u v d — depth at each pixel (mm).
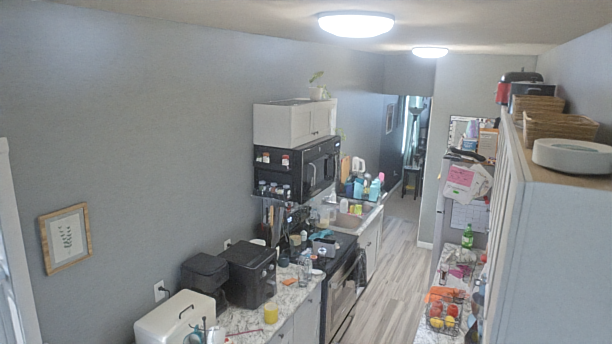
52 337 1663
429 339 2195
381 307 4005
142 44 1905
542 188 1014
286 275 2840
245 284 2372
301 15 1736
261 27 2330
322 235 3476
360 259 3368
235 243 2626
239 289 2402
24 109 1448
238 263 2362
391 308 3992
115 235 1908
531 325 1099
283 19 1903
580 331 1045
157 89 2031
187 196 2351
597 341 1031
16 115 1425
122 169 1897
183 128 2245
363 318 3818
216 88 2465
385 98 6328
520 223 1050
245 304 2408
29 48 1434
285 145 2820
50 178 1575
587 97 1785
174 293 2353
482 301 2368
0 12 1329
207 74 2370
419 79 5810
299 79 3487
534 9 1332
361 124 5332
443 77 4815
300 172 2814
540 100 2158
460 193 3309
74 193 1681
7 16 1351
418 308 4002
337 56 4229
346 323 3510
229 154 2684
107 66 1747
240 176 2841
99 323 1881
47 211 1581
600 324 1019
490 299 1523
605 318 1011
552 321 1072
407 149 8078
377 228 4372
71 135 1635
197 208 2450
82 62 1635
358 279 3375
